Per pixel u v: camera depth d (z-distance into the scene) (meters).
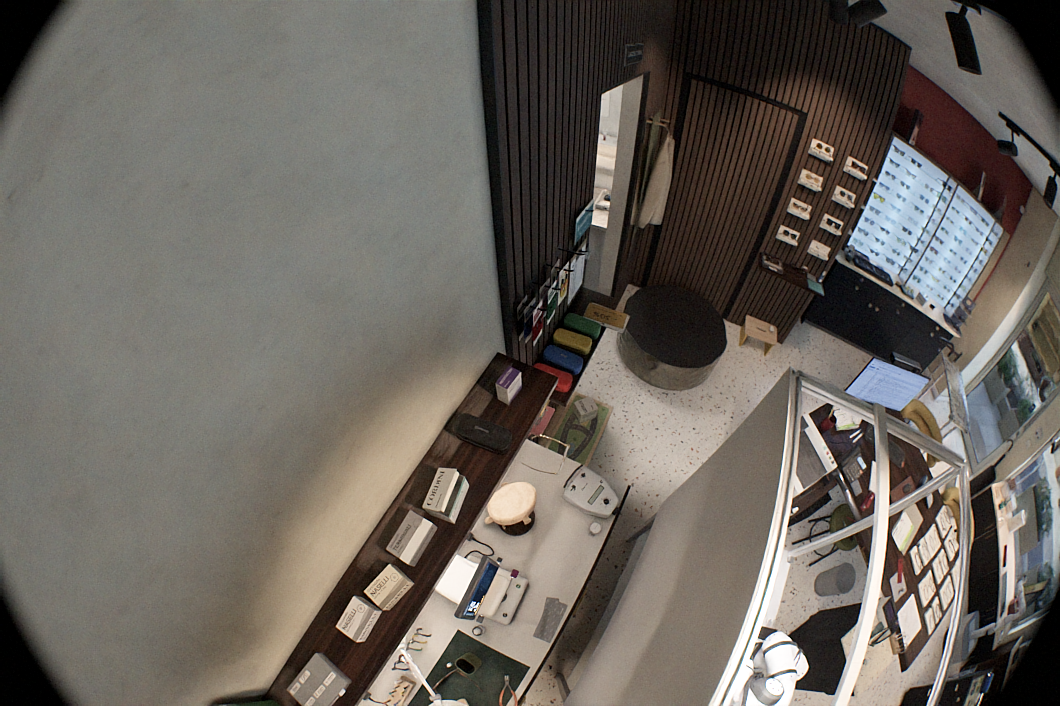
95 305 0.172
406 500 0.887
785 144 1.874
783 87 1.593
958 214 1.457
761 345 3.060
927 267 2.118
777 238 2.408
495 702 0.909
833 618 1.234
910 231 1.975
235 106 0.246
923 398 2.510
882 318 2.554
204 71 0.187
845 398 0.626
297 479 0.542
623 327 1.620
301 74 0.297
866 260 2.463
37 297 0.094
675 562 0.893
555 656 1.646
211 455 0.362
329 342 0.533
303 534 0.584
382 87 0.415
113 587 0.172
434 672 0.978
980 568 0.914
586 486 1.411
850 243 2.438
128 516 0.225
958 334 1.904
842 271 2.582
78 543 0.133
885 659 0.727
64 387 0.141
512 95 0.658
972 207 1.279
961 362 2.040
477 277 0.902
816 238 2.198
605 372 2.918
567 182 1.125
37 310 0.096
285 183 0.357
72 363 0.151
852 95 1.309
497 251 0.933
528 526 1.344
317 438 0.568
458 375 1.001
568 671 1.580
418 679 0.953
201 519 0.350
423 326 0.766
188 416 0.319
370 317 0.605
